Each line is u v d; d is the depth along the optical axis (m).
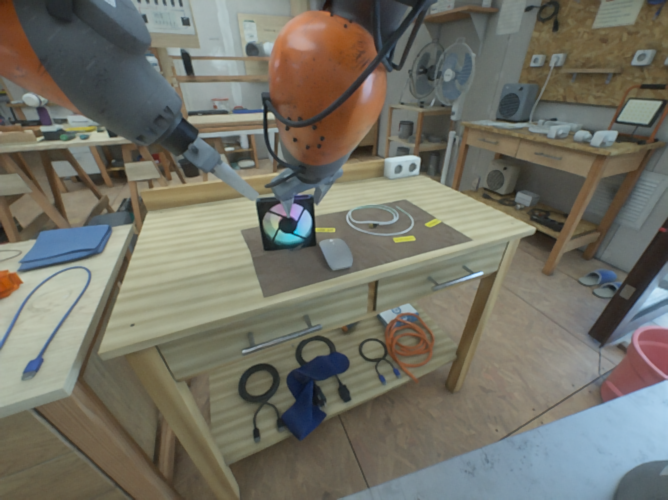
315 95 0.254
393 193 0.928
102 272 0.628
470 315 0.934
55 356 0.443
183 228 0.720
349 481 0.885
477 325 0.914
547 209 2.063
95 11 0.283
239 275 0.555
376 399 1.106
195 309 0.476
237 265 0.584
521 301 1.578
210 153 0.412
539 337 1.365
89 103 0.332
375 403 1.092
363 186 0.984
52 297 0.558
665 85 1.381
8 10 0.265
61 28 0.281
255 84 3.613
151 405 0.860
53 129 1.401
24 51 0.281
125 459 0.576
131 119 0.358
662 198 1.579
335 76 0.242
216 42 3.255
